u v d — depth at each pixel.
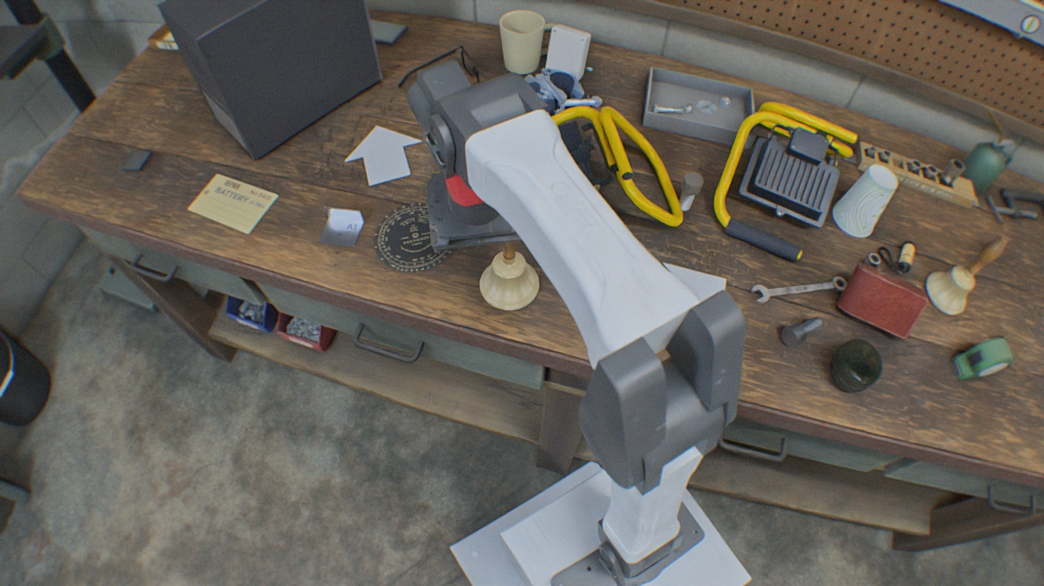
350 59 0.898
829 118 0.979
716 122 0.948
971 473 0.730
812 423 0.678
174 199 0.855
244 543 1.388
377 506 1.462
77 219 0.862
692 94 0.985
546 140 0.363
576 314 0.345
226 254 0.797
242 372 1.651
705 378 0.322
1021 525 0.946
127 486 1.444
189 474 1.478
